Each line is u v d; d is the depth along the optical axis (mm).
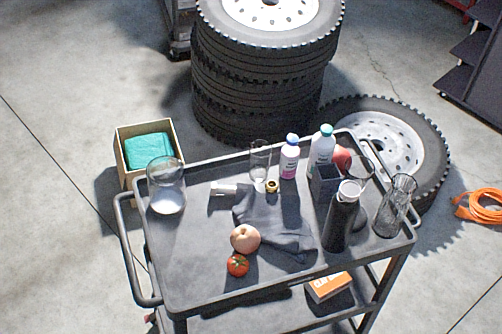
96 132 2906
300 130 2887
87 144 2852
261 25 2486
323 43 2452
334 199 1422
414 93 3197
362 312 1824
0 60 3221
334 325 2158
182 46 3183
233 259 1476
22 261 2420
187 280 1480
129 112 3006
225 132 2816
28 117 2951
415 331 2297
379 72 3297
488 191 2688
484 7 2794
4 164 2748
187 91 3127
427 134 2693
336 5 2558
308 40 2406
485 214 2605
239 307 1813
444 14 3688
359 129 2705
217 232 1577
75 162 2775
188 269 1500
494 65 2814
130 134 2638
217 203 1640
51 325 2247
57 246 2474
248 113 2687
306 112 2801
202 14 2482
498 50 2756
